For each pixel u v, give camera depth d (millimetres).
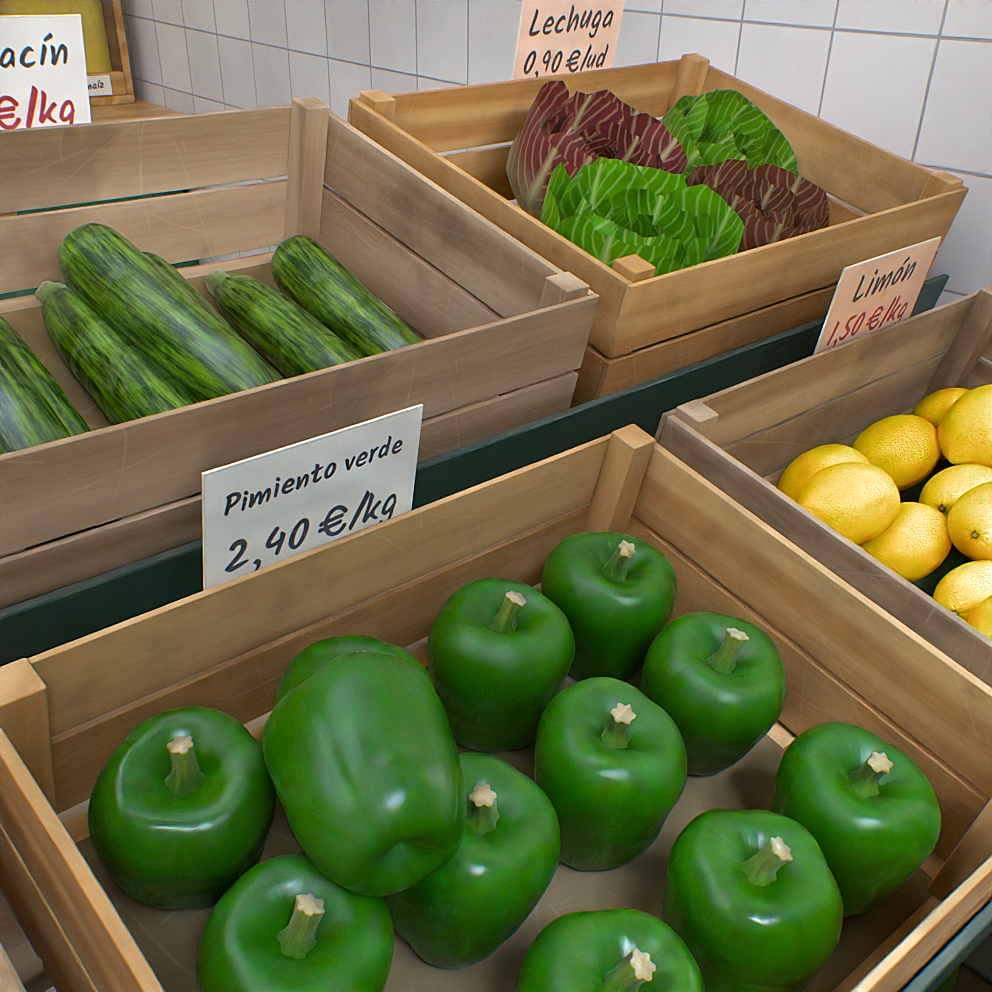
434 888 472
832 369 830
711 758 596
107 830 465
